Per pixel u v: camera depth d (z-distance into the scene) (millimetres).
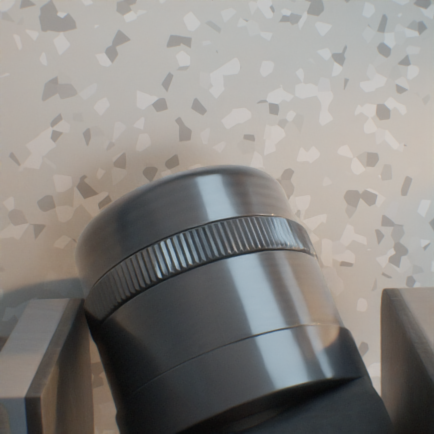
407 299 134
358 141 168
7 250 148
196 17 158
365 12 168
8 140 148
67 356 125
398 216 170
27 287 149
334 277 166
